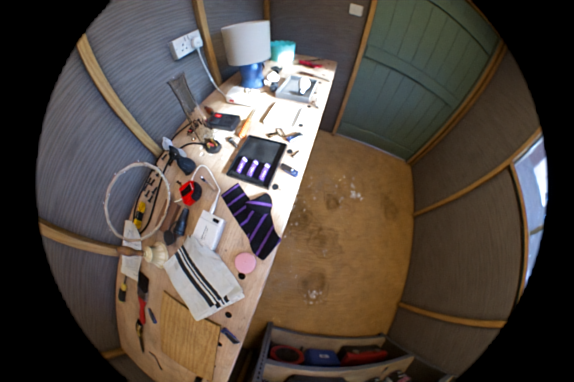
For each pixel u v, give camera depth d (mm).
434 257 713
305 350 622
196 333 187
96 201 170
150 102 312
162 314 188
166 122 428
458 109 573
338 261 1041
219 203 357
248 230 330
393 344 479
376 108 1090
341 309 859
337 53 787
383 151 1522
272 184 384
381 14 369
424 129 992
